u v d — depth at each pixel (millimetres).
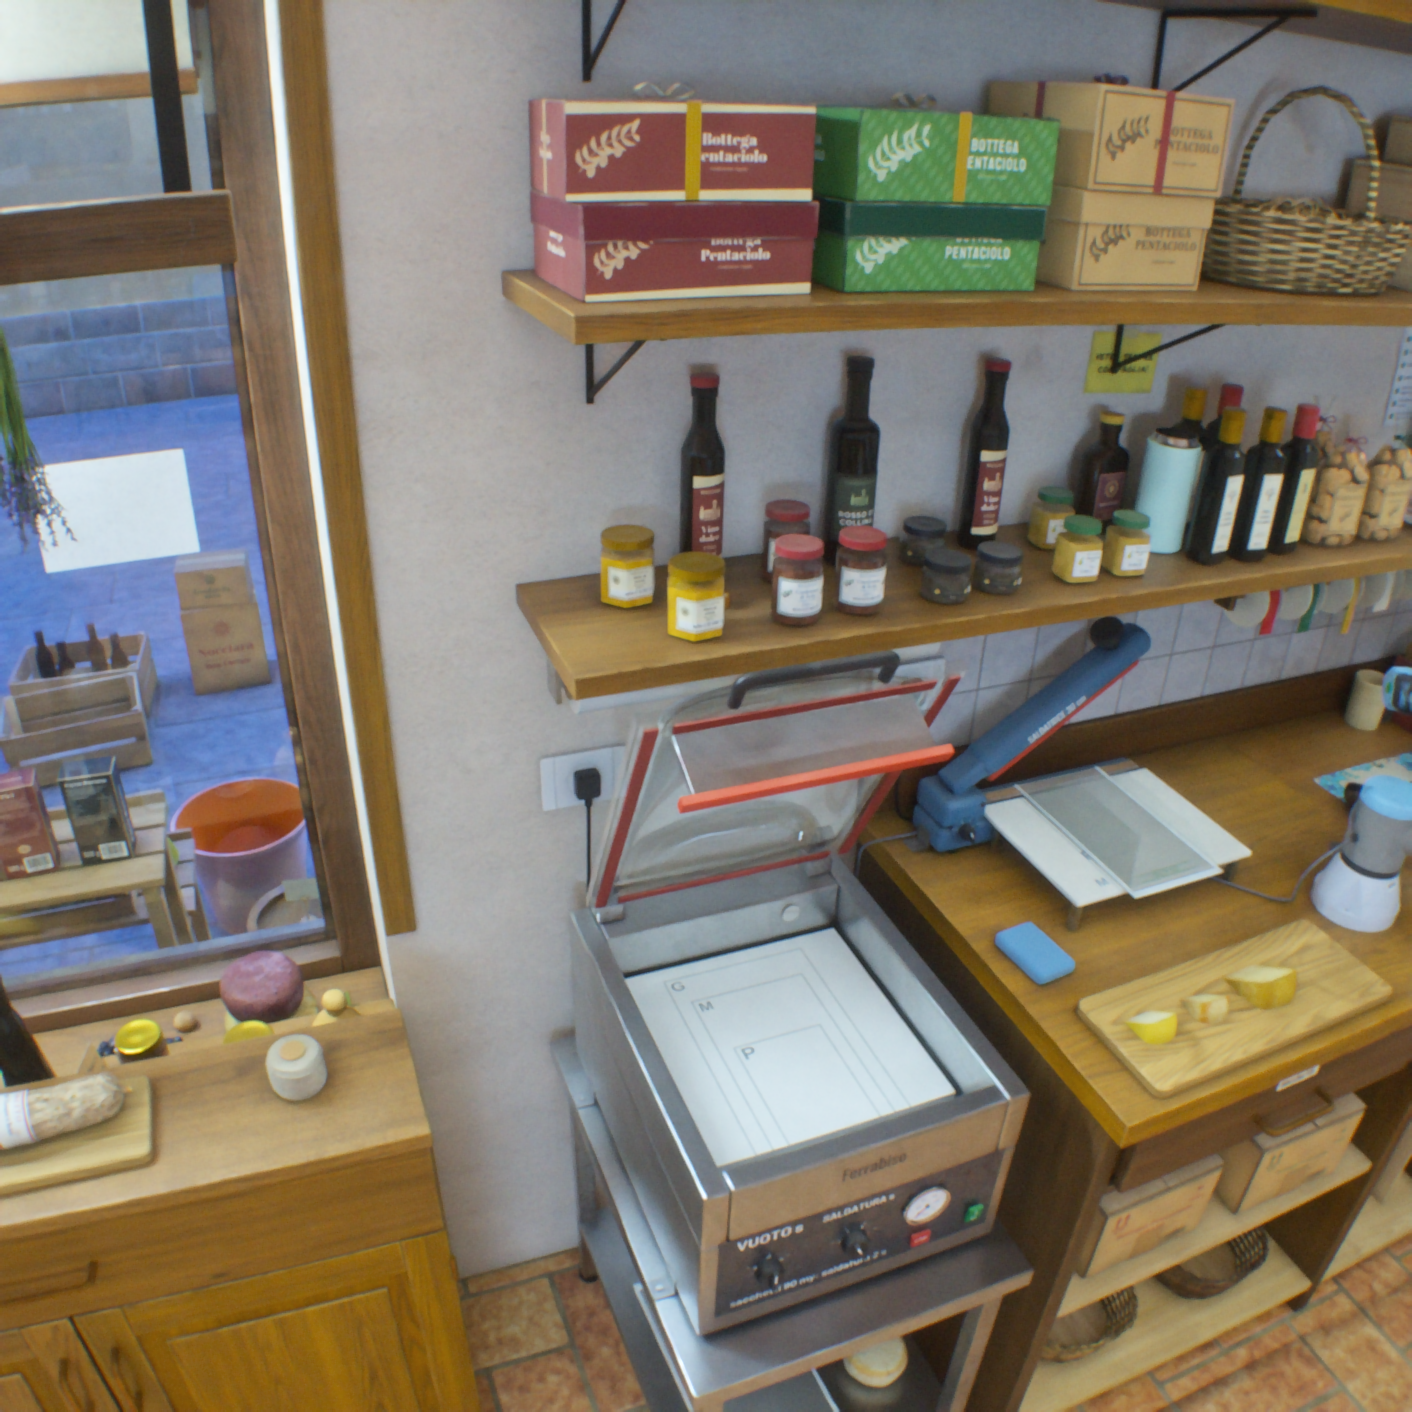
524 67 1145
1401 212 1468
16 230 1051
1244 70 1440
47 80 1157
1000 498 1530
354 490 1281
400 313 1223
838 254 1130
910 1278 1413
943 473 1579
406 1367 1519
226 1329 1356
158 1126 1276
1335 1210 1840
